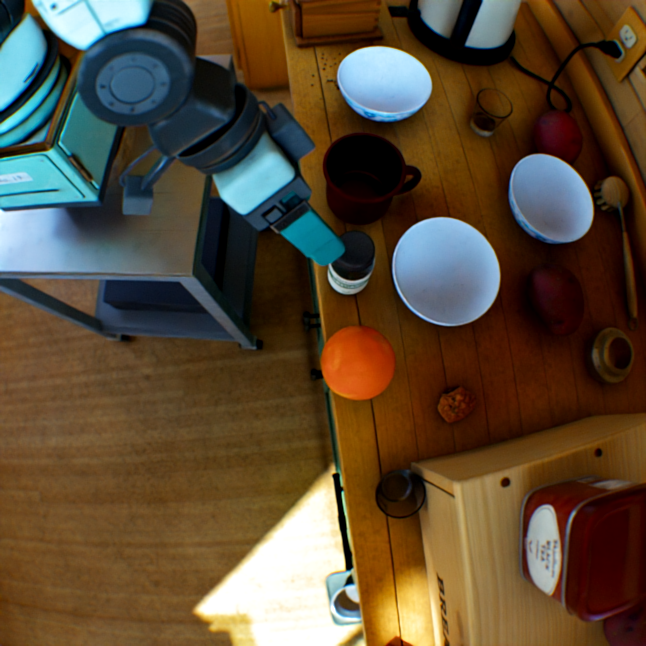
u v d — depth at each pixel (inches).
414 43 24.55
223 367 55.94
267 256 58.60
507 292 21.79
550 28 24.54
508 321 21.53
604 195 21.72
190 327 47.94
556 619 12.01
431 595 18.40
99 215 25.59
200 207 25.82
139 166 26.24
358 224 21.91
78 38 7.46
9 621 47.10
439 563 16.44
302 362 56.36
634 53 17.95
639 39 17.02
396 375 20.91
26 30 14.03
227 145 11.32
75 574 49.88
